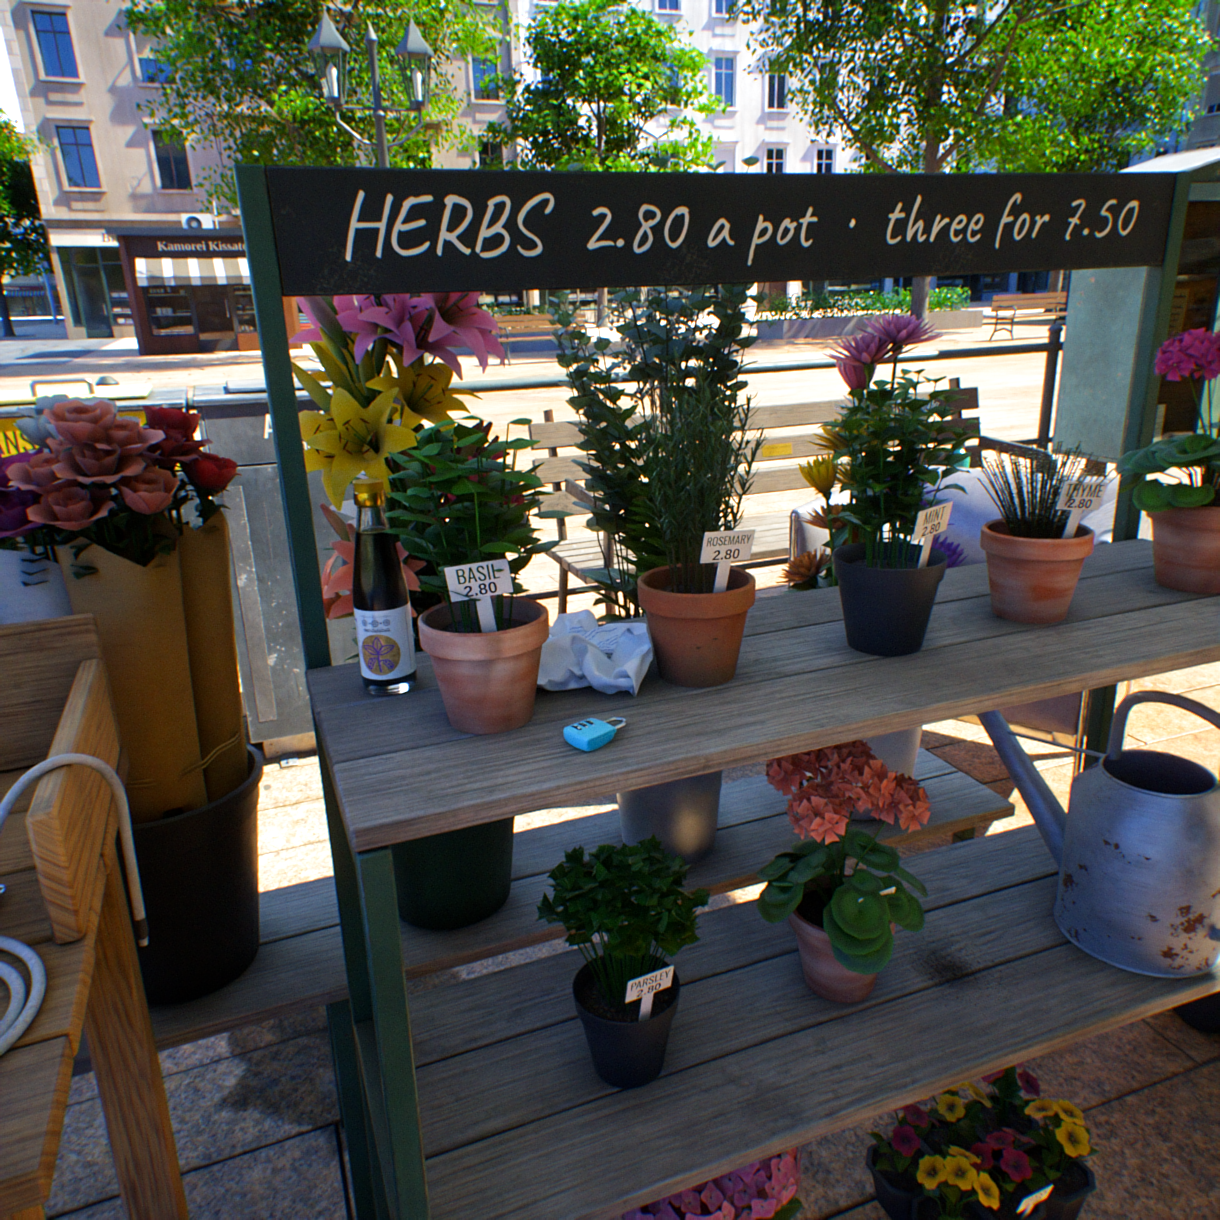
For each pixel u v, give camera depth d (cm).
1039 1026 107.4
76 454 95.7
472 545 79.6
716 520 90.8
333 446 105.4
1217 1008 161.9
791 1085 100.4
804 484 352.1
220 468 107.7
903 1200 132.1
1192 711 110.2
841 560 102.3
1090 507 101.3
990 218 116.4
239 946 121.0
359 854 70.0
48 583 101.6
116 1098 100.9
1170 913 111.9
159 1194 105.7
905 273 114.2
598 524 130.8
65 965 65.9
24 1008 61.1
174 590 104.4
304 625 99.1
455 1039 108.0
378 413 104.6
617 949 90.7
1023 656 96.9
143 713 104.7
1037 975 115.1
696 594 87.3
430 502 82.0
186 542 107.7
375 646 90.7
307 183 88.7
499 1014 111.5
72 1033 60.5
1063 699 204.7
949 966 116.7
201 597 110.5
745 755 80.4
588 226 99.1
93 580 98.9
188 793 110.4
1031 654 97.3
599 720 82.3
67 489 96.3
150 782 107.6
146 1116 102.7
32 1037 59.7
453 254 95.0
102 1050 99.0
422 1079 102.8
